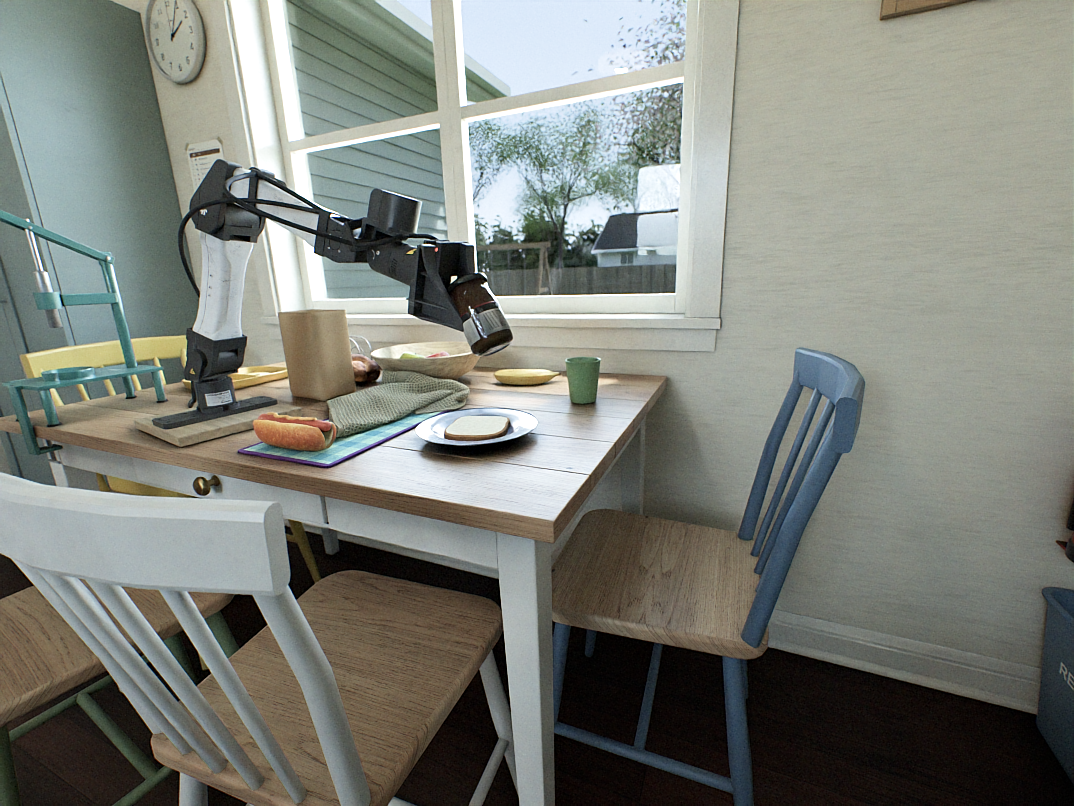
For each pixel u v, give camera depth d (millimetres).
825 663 1241
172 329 1872
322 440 727
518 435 741
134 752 876
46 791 990
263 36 1646
